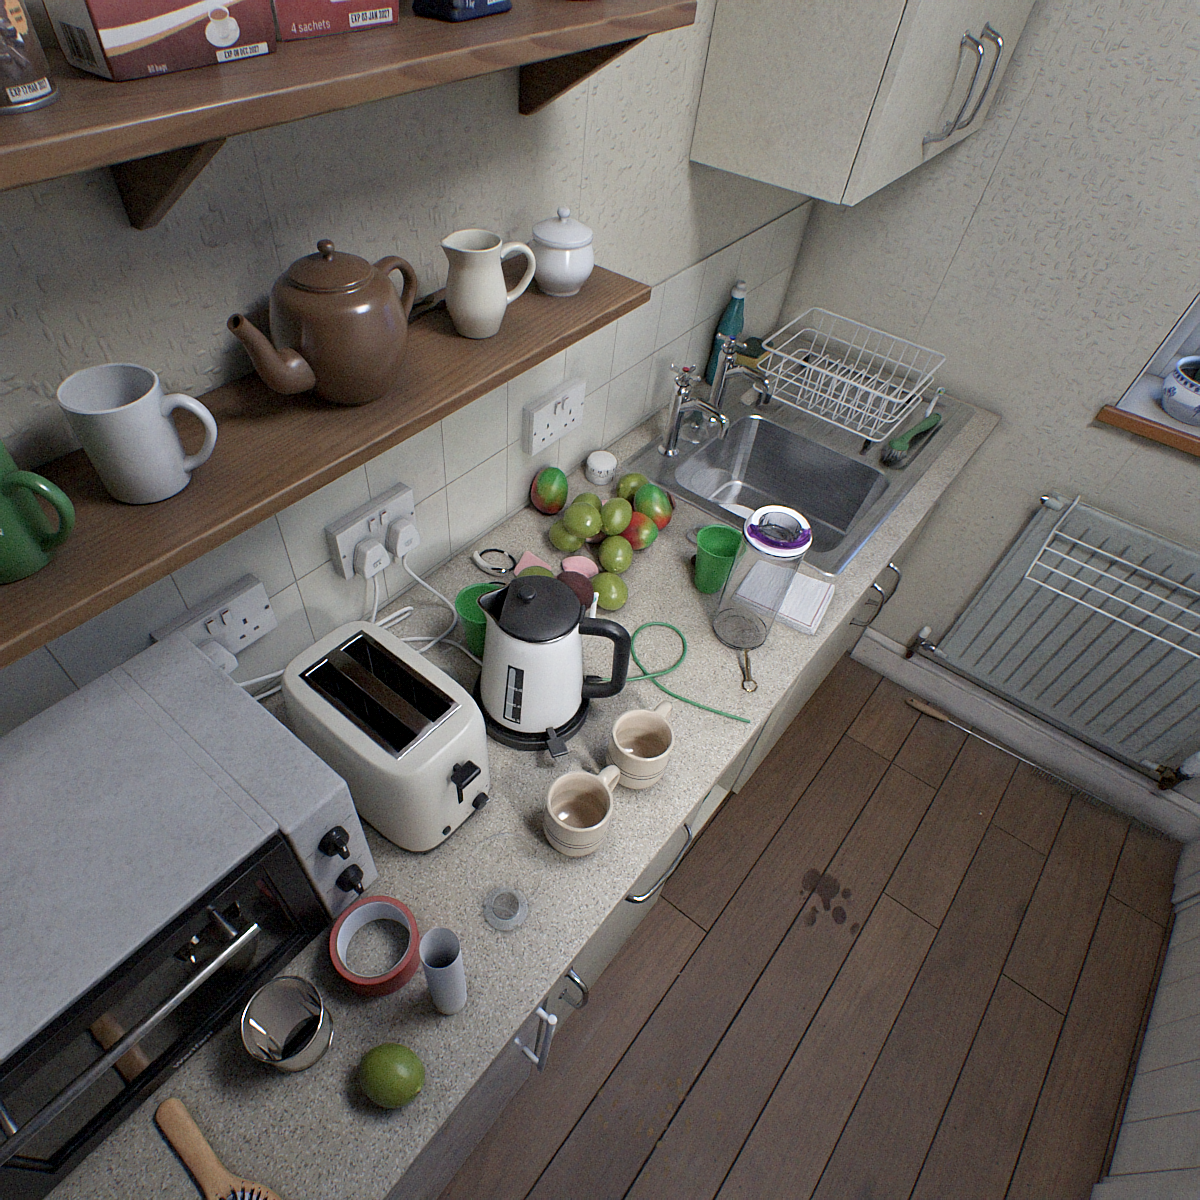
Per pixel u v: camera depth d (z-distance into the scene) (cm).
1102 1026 167.8
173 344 71.7
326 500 98.2
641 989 169.2
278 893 72.9
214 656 90.2
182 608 89.0
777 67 106.4
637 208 118.5
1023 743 213.6
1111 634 175.7
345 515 102.5
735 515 140.6
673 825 98.1
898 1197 145.6
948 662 210.4
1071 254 143.9
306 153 71.8
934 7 96.2
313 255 69.2
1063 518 166.9
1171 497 156.2
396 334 71.7
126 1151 72.6
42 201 57.6
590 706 110.3
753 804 201.5
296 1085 76.9
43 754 71.9
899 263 164.4
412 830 88.1
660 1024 164.5
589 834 87.8
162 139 44.7
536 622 90.9
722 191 136.1
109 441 59.2
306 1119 75.0
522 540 133.9
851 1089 157.6
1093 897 187.9
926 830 198.4
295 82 49.4
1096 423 157.4
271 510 66.9
